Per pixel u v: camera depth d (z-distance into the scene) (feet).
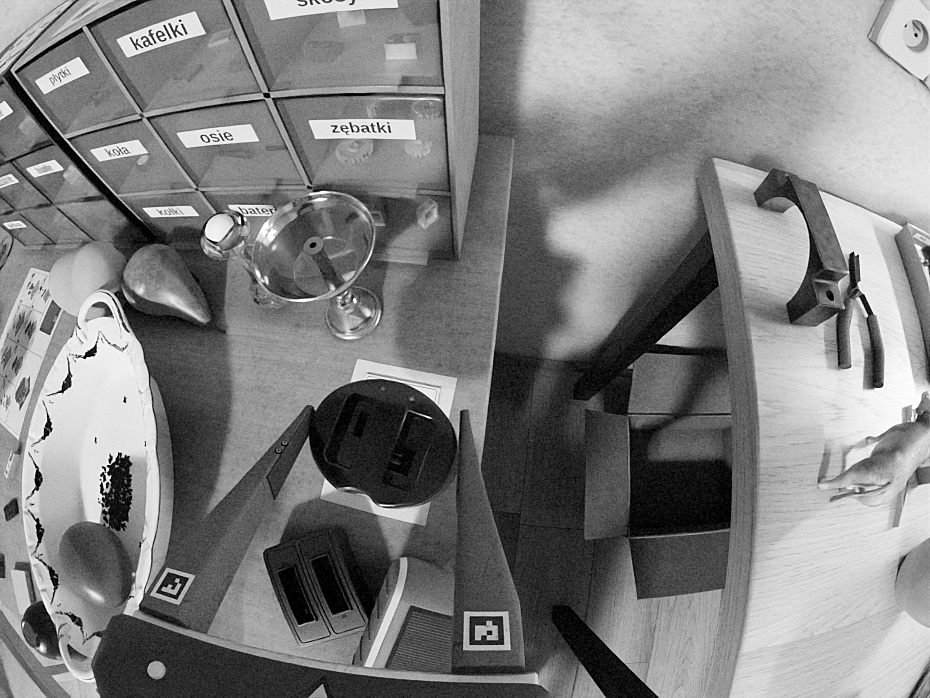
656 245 1.749
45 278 1.131
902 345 0.878
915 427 0.595
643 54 0.925
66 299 0.878
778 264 0.982
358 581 0.761
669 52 0.894
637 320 2.042
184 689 0.220
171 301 0.947
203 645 0.267
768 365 0.878
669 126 1.139
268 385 0.965
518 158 1.414
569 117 1.200
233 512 0.447
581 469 3.175
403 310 1.026
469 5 0.623
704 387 2.667
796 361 0.879
